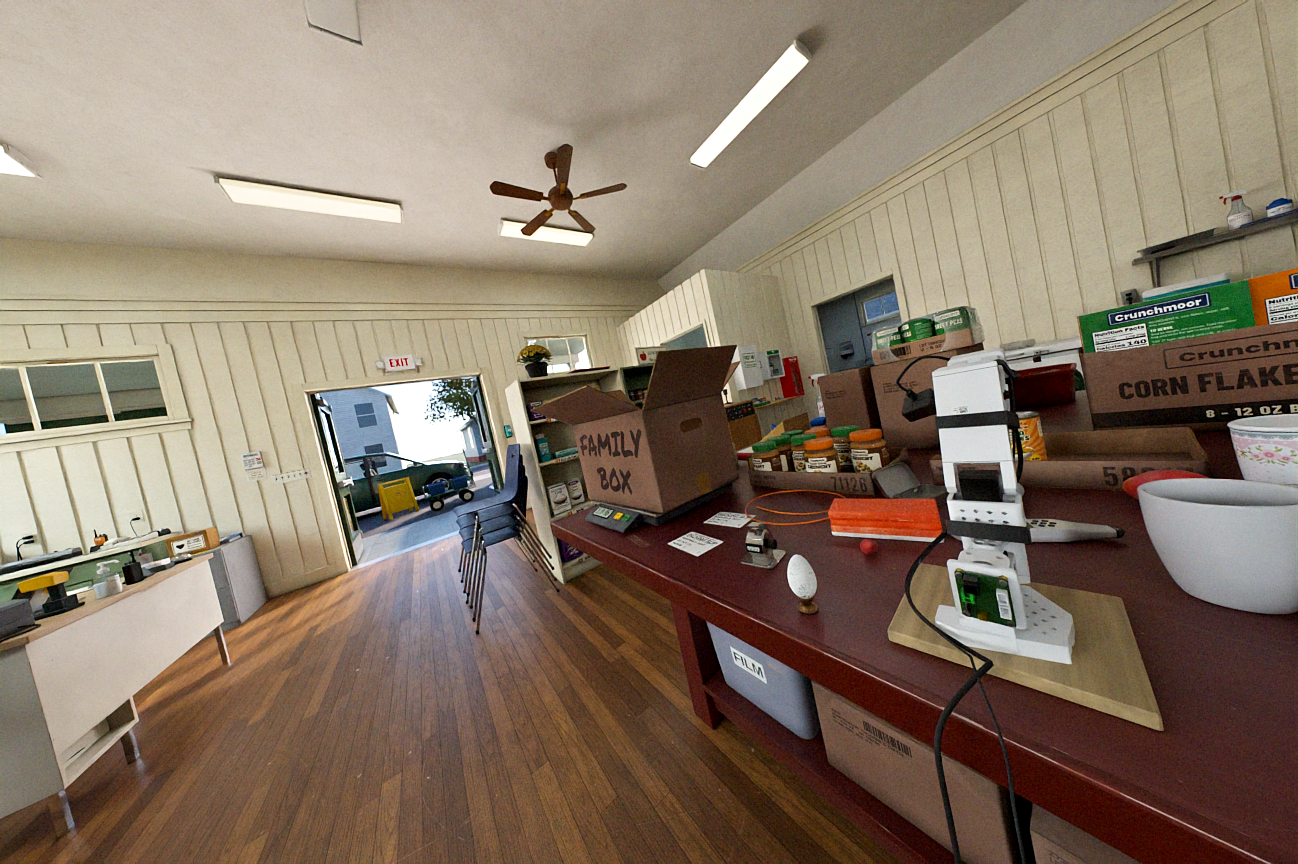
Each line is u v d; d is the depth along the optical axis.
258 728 1.531
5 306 2.715
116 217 2.796
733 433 3.678
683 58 2.522
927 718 0.279
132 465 3.000
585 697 1.300
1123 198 2.736
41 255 2.847
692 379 0.829
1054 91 2.886
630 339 5.844
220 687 1.946
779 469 0.938
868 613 0.386
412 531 5.144
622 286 6.312
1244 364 0.627
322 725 1.461
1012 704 0.260
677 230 5.006
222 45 1.891
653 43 2.373
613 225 4.508
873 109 3.457
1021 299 3.284
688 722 1.107
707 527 0.747
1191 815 0.185
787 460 0.980
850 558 0.505
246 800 1.179
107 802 1.303
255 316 3.520
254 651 2.305
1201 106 2.421
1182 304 0.675
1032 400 1.187
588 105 2.729
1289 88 2.188
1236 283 0.630
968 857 0.570
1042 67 2.870
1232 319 0.639
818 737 0.827
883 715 0.309
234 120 2.276
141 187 2.592
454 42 2.113
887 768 0.655
